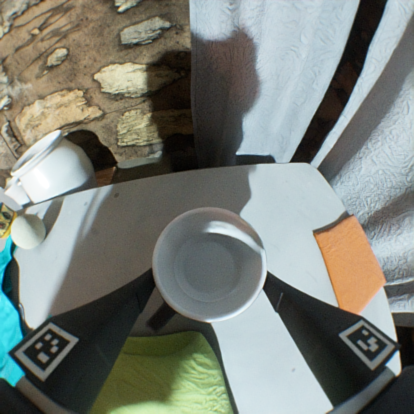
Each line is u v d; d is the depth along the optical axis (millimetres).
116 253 153
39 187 185
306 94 316
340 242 168
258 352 95
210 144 497
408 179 137
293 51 183
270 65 243
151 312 118
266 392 62
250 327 114
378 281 117
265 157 485
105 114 341
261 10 105
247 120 396
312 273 148
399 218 162
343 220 192
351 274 136
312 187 245
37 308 75
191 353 77
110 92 282
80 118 298
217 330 112
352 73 266
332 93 374
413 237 121
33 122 200
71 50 125
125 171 494
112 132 406
